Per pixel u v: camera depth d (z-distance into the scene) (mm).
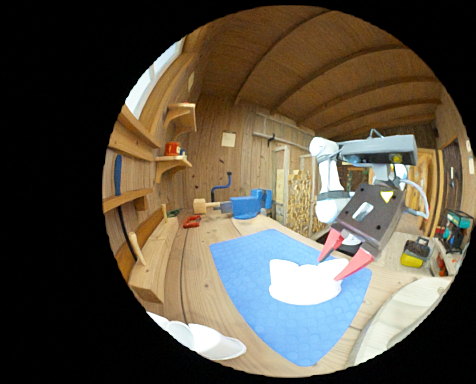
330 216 323
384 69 417
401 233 1633
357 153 142
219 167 1179
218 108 1009
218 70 556
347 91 1042
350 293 130
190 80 312
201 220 430
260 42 348
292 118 1807
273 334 62
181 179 832
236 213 512
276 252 279
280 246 311
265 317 92
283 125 1729
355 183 2658
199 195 1046
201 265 175
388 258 1051
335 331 59
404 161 84
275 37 308
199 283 124
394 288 98
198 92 676
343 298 122
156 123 176
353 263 111
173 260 145
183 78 209
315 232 2090
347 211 163
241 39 253
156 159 262
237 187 1365
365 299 106
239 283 156
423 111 652
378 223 111
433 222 984
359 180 2569
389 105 1010
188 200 955
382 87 673
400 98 753
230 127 1181
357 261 108
